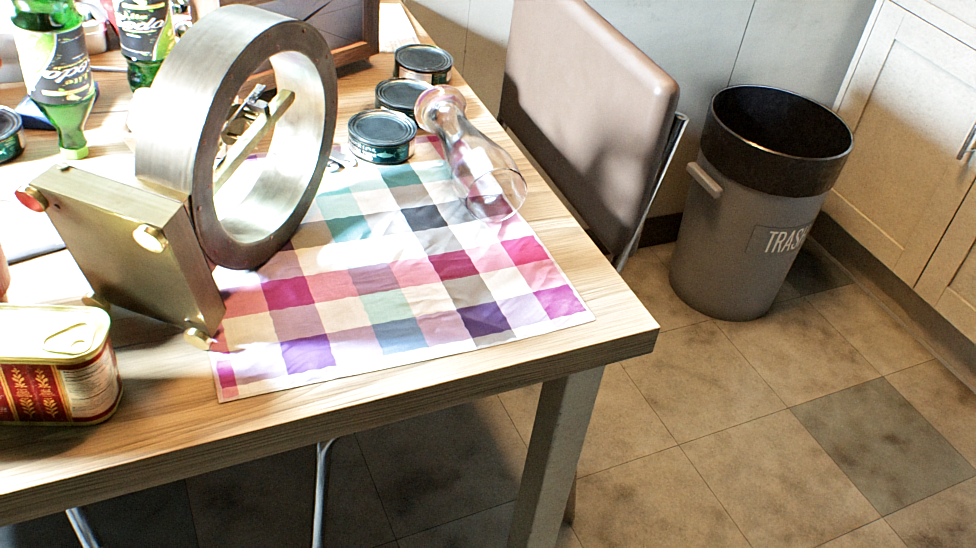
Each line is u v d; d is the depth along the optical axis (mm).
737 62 1993
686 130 2057
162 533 1398
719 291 2027
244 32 721
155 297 736
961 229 1913
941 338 2092
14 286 785
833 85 2215
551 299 902
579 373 954
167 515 1425
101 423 685
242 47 708
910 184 2025
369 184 1007
